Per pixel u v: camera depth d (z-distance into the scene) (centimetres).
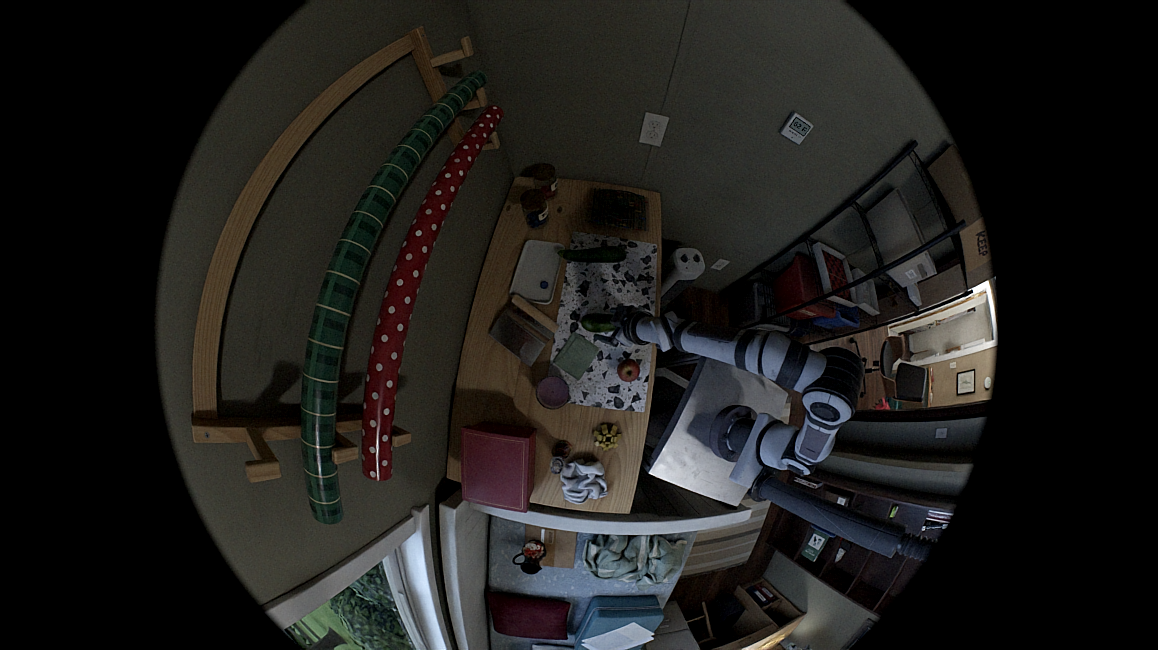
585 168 72.9
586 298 67.5
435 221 31.3
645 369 63.0
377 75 12.9
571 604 60.3
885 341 90.0
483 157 54.3
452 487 60.9
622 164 68.3
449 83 28.2
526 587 63.2
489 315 66.7
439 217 31.9
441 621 29.4
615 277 68.8
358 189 21.3
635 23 21.4
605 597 60.2
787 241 78.2
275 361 12.3
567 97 45.6
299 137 7.6
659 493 76.3
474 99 28.9
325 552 10.5
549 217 73.9
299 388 16.0
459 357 65.3
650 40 25.2
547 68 36.6
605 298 67.4
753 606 59.0
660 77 34.8
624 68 34.5
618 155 64.8
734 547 103.8
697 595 93.1
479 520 65.4
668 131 51.2
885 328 140.3
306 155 10.4
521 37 26.9
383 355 25.6
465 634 29.7
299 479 12.3
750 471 38.0
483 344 64.9
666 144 56.0
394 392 27.0
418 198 35.6
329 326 15.7
